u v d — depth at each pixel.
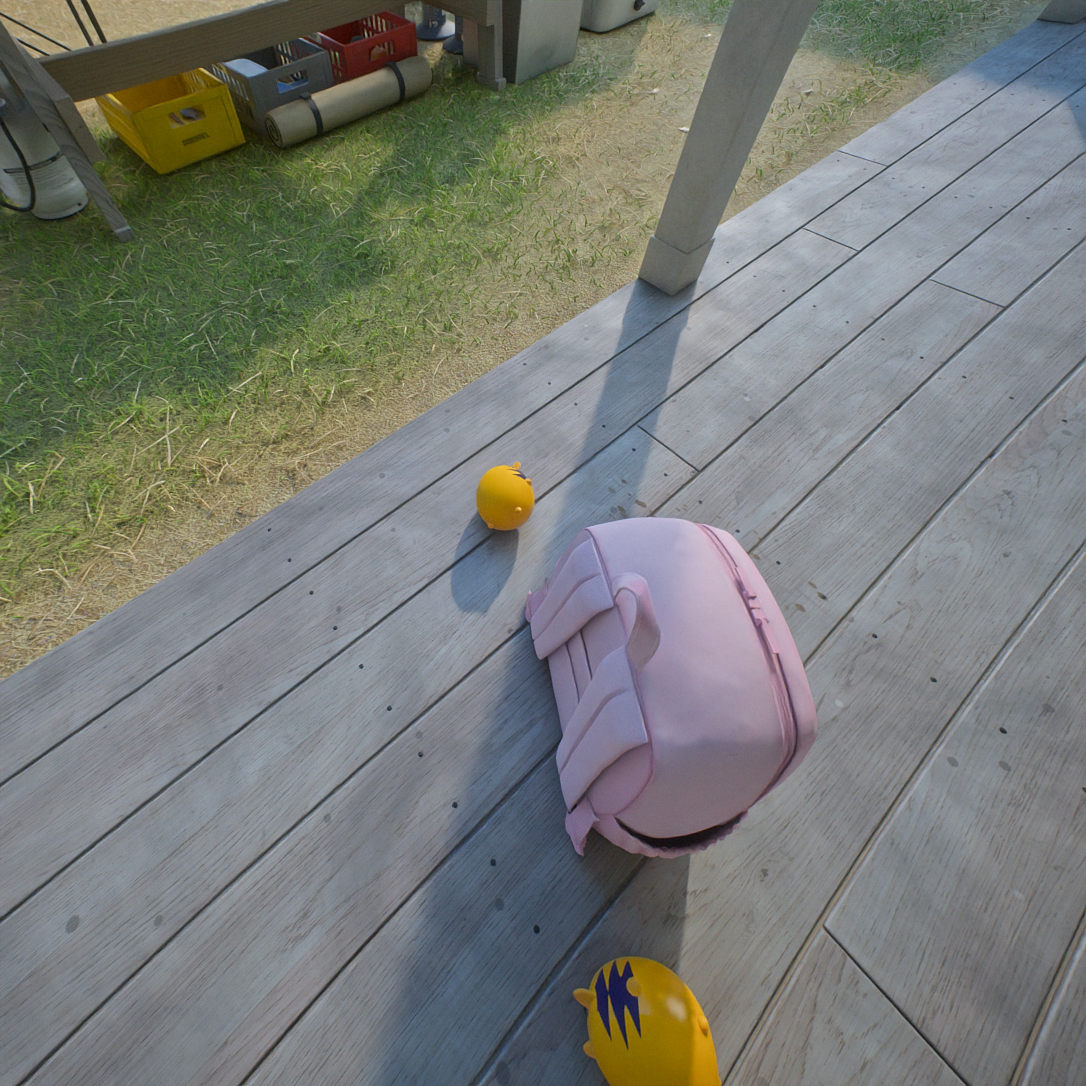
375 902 0.597
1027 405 0.960
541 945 0.572
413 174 1.549
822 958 0.564
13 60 1.122
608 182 1.483
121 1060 0.544
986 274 1.165
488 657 0.750
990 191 1.337
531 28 1.770
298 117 1.609
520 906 0.590
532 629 0.735
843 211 1.330
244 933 0.588
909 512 0.849
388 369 1.094
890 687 0.705
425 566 0.829
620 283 1.235
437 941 0.577
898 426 0.946
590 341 1.104
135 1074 0.539
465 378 1.080
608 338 1.107
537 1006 0.548
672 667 0.381
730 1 2.222
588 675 0.494
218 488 0.940
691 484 0.895
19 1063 0.550
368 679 0.735
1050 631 0.741
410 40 1.812
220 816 0.649
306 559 0.844
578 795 0.563
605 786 0.489
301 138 1.655
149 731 0.707
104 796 0.667
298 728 0.702
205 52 1.531
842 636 0.743
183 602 0.810
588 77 1.893
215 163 1.618
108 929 0.597
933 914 0.583
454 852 0.623
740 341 1.088
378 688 0.727
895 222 1.292
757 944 0.570
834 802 0.636
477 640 0.760
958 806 0.633
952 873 0.601
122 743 0.700
